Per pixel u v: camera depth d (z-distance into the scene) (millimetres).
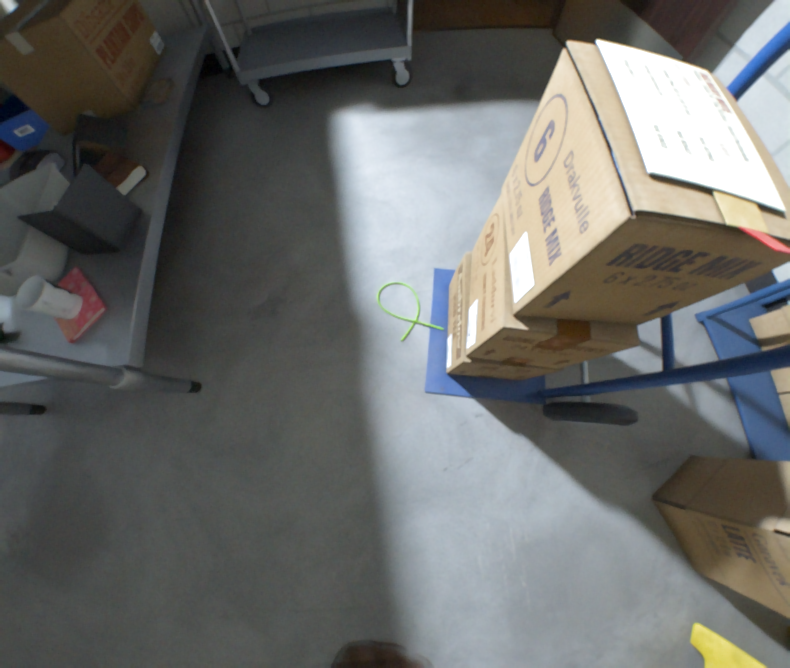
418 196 904
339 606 563
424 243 844
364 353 745
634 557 553
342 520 621
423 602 558
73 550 608
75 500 651
